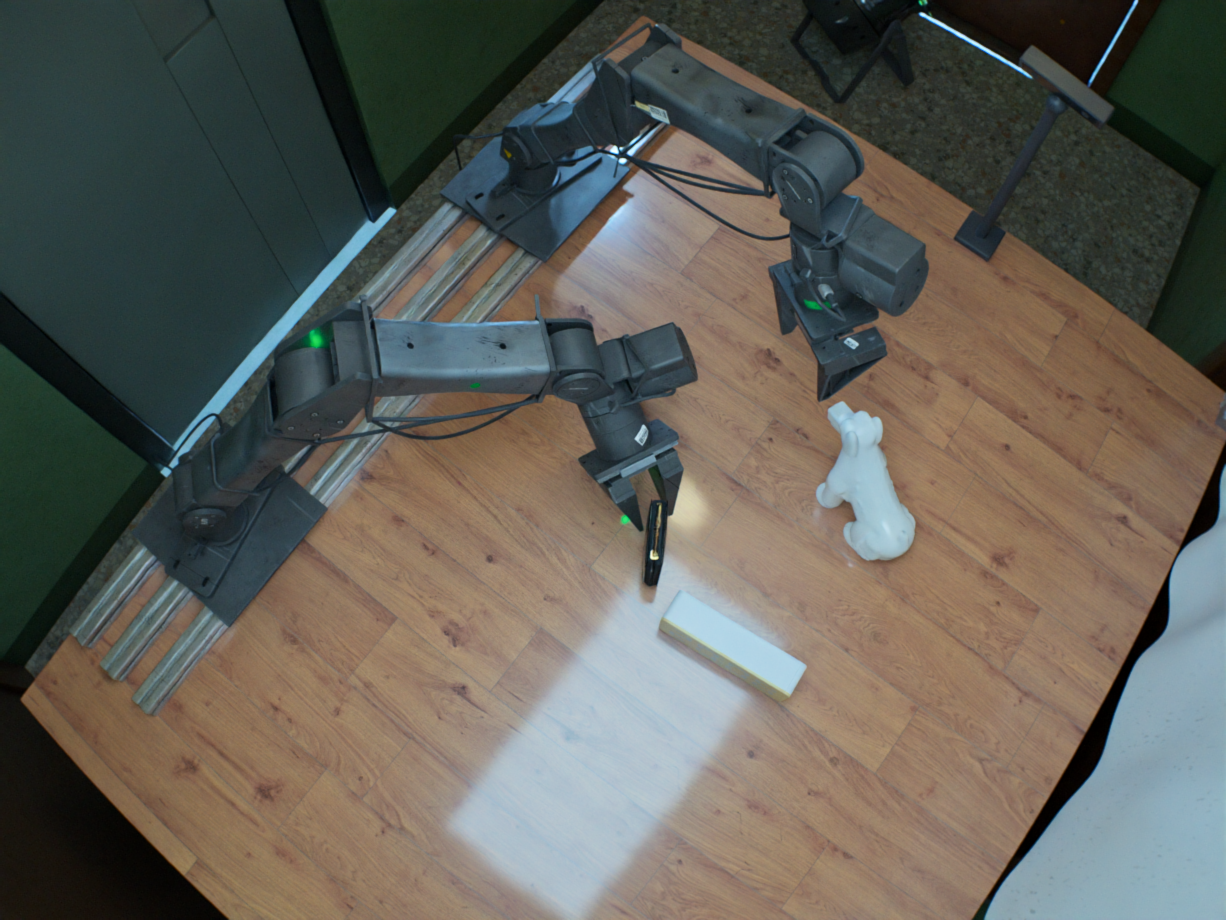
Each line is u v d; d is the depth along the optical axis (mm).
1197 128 2178
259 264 1990
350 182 2107
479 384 886
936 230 1319
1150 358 1251
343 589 1154
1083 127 2393
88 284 1559
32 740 1610
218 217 1779
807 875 1035
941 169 2332
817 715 1098
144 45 1349
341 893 1031
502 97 2401
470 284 1293
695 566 1161
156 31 2977
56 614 1943
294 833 1054
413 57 1966
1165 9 1958
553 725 1098
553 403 1233
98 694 1107
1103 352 1254
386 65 1903
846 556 1162
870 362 944
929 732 1088
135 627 1106
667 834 1055
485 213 1277
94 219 1483
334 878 1037
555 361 922
